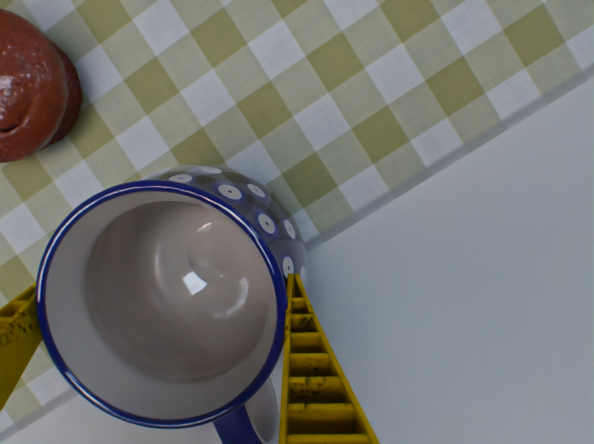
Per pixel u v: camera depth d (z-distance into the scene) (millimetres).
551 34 227
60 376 274
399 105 237
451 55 232
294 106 242
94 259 198
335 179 245
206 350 230
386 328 255
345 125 241
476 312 250
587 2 224
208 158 249
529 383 253
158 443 276
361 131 241
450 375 256
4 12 214
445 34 231
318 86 239
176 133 248
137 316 228
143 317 231
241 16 237
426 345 255
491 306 249
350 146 242
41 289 164
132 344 210
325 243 251
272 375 264
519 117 234
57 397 276
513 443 259
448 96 235
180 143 249
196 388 179
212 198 154
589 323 246
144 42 243
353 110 240
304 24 236
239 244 246
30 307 165
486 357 253
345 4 233
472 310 250
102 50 245
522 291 246
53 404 277
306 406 121
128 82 247
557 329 248
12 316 166
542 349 250
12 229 263
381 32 233
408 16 231
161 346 224
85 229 167
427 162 240
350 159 243
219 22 239
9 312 165
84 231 168
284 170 247
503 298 248
